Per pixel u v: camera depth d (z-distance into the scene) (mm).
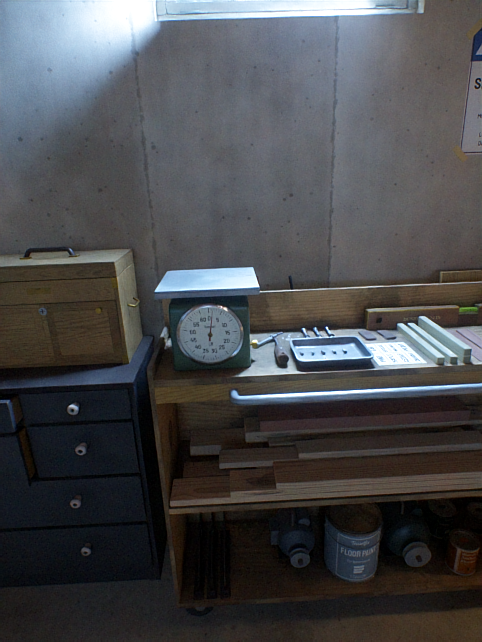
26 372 1252
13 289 1191
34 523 1325
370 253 1460
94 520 1329
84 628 1298
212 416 1361
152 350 1506
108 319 1229
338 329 1248
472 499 1520
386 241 1448
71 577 1436
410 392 942
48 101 1265
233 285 960
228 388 982
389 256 1466
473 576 1260
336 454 1181
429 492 1116
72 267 1177
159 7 1237
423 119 1322
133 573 1440
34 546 1356
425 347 1048
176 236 1415
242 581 1275
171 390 978
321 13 1258
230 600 1218
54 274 1181
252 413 1363
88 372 1236
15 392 1162
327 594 1224
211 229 1412
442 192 1399
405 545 1269
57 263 1176
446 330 1184
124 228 1399
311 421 1276
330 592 1230
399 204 1407
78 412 1197
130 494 1300
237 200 1383
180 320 962
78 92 1260
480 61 1272
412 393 942
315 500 1105
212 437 1330
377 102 1300
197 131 1309
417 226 1434
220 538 1433
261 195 1381
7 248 1407
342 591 1231
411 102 1304
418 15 1226
